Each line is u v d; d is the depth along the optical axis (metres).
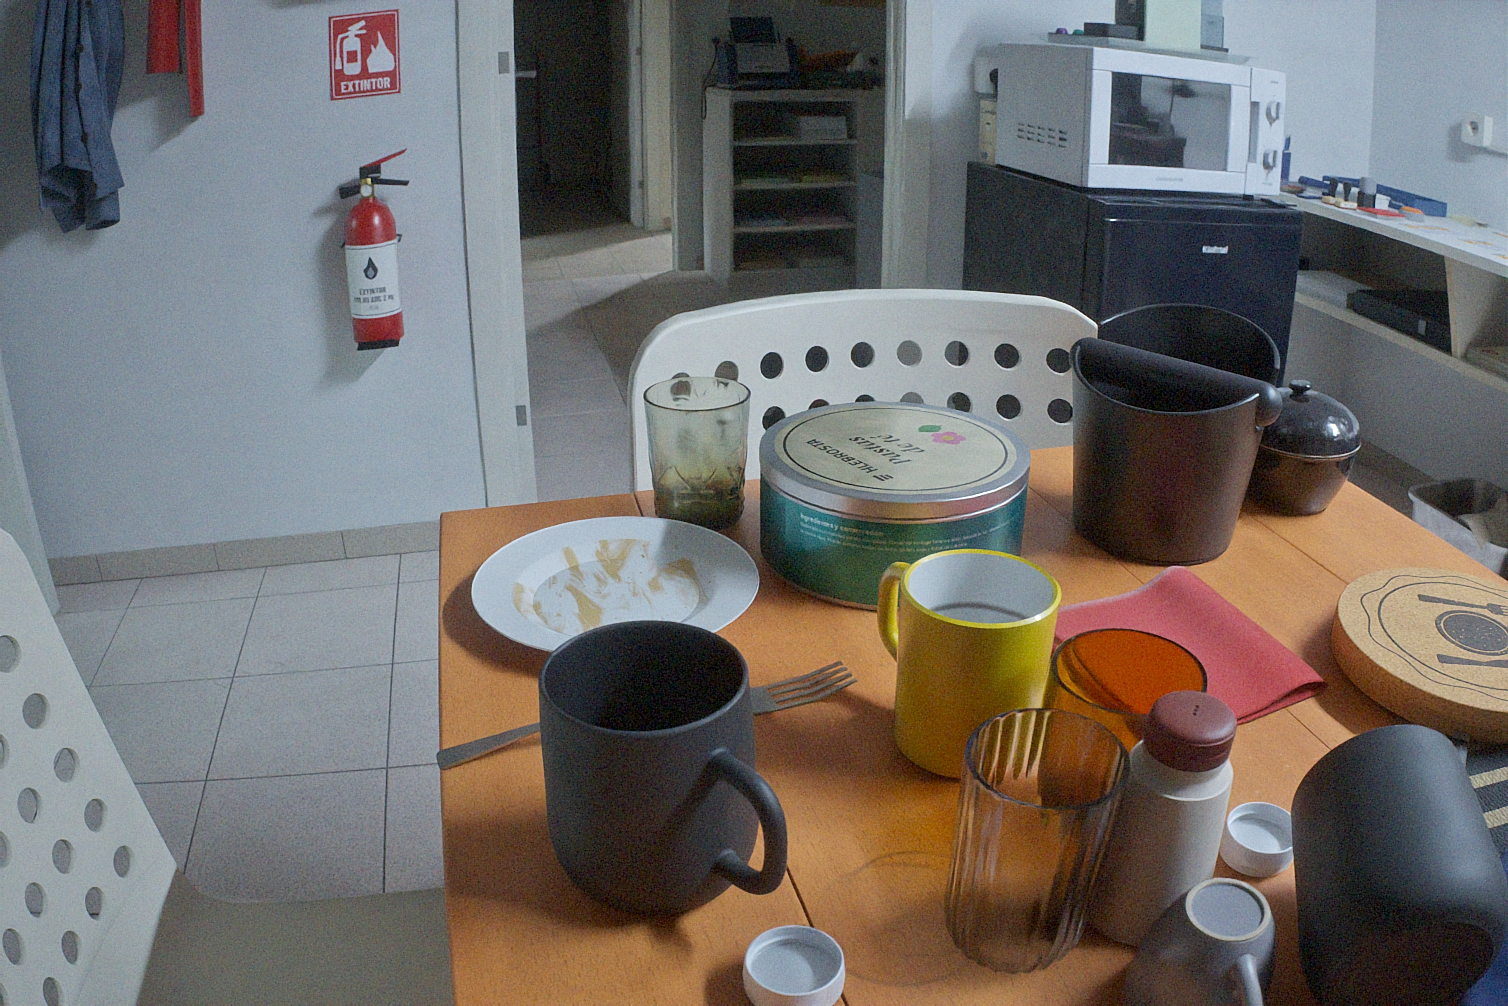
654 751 0.402
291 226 2.065
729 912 0.447
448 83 2.048
